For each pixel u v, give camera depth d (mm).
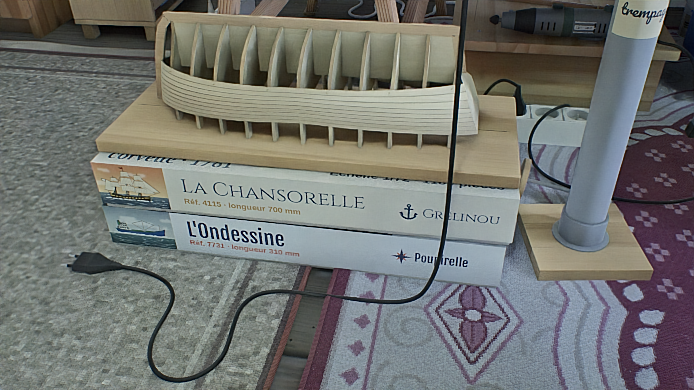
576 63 1114
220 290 783
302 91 715
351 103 714
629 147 1040
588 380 662
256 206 767
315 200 745
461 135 771
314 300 777
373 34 734
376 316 742
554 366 677
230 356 698
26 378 680
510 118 803
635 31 644
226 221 795
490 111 820
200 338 720
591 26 1063
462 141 759
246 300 762
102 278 806
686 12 1392
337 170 737
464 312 744
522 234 856
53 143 1091
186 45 789
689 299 755
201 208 786
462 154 735
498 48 1094
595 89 709
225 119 767
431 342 707
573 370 672
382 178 732
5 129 1134
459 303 756
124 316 751
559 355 689
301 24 743
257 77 783
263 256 818
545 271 777
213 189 764
